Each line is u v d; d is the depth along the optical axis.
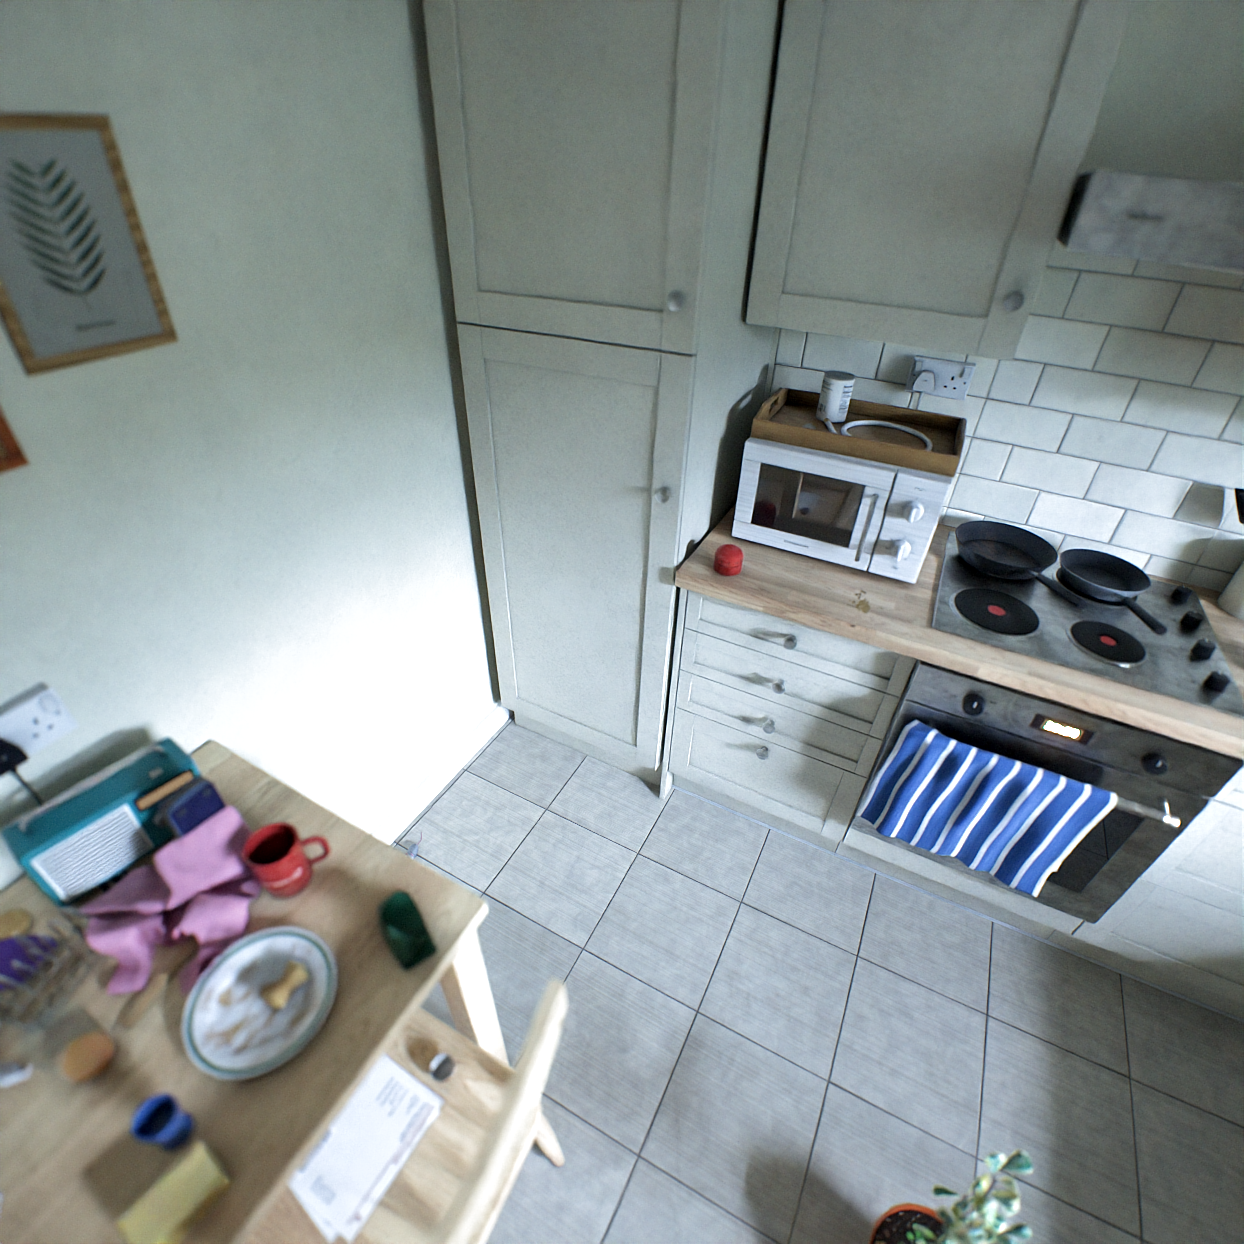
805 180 1.198
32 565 0.882
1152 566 1.529
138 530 1.003
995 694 1.257
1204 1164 1.260
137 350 0.914
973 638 1.293
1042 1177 1.253
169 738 1.053
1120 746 1.185
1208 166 1.123
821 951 1.655
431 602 1.749
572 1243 1.169
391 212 1.247
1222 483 1.371
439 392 1.530
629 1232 1.185
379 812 1.818
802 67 1.098
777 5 1.071
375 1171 0.914
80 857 0.915
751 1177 1.260
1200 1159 1.267
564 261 1.242
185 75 0.858
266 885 0.940
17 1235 0.626
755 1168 1.273
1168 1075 1.404
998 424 1.535
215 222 0.962
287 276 1.097
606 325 1.264
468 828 1.944
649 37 0.972
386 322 1.323
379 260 1.258
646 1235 1.182
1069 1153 1.287
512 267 1.302
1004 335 1.170
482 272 1.341
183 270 0.943
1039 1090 1.387
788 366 1.707
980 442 1.575
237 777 1.158
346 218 1.163
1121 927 1.461
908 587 1.456
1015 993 1.566
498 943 1.655
